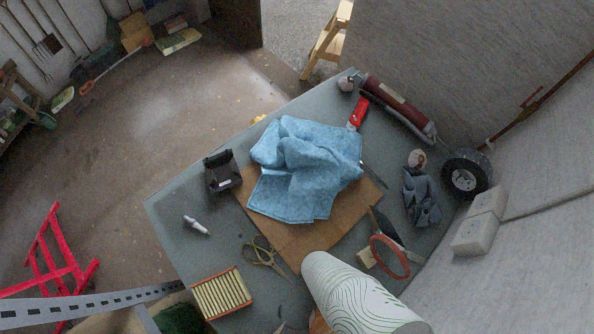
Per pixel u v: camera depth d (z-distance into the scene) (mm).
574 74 171
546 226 144
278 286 396
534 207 186
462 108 580
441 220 455
